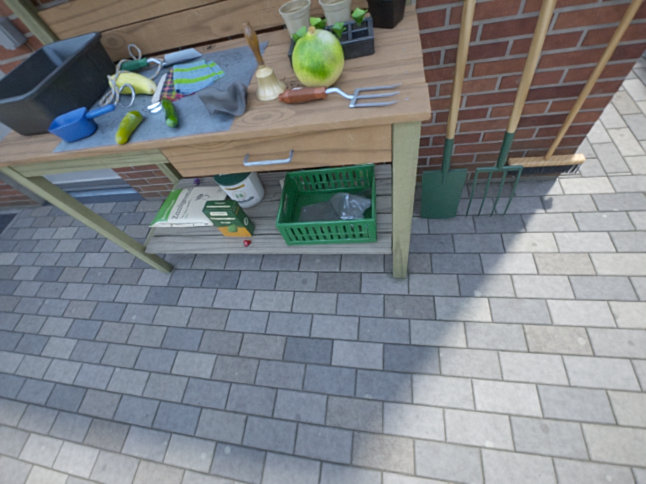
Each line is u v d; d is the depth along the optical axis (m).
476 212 1.412
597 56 0.939
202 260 1.618
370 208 1.260
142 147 0.741
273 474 1.023
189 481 1.064
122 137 0.727
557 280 1.167
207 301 1.467
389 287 1.304
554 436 0.916
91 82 0.913
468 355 1.093
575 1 0.824
